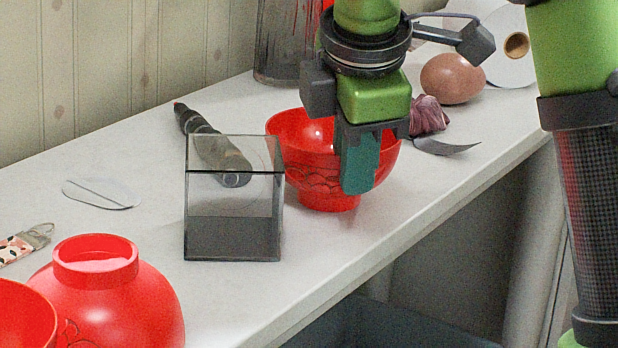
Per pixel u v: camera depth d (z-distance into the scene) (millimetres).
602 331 445
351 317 1591
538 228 1433
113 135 1065
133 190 948
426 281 1670
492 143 1115
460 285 1638
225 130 1097
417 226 948
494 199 1559
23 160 993
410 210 949
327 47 781
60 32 1016
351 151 850
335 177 891
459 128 1149
